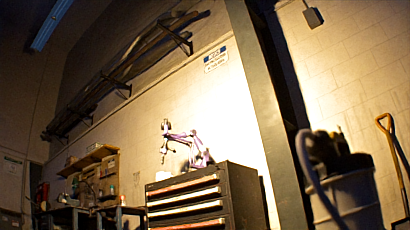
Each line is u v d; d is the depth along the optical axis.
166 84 3.579
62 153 5.587
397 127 1.613
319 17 2.359
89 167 4.387
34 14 7.021
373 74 1.860
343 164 0.778
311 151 0.821
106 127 4.358
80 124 5.586
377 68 1.847
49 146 6.955
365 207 0.696
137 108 3.869
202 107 2.996
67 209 3.016
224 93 2.851
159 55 3.842
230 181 1.816
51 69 7.919
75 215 2.851
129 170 3.532
